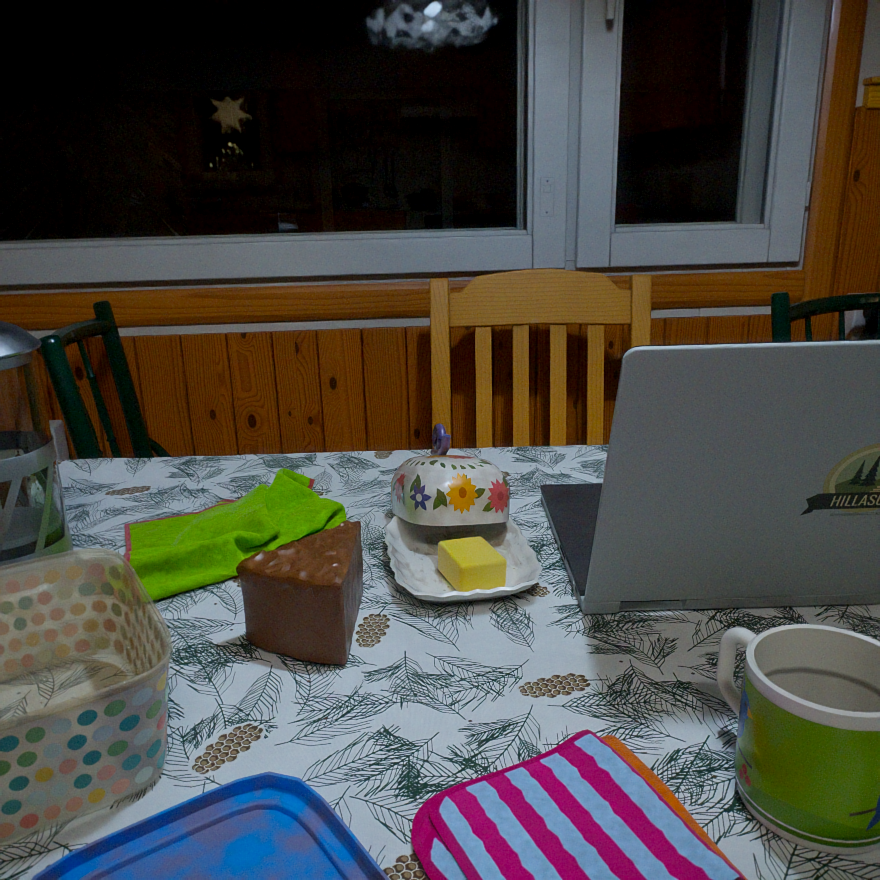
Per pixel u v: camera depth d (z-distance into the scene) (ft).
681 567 1.874
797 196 5.162
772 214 5.191
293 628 1.791
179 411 5.311
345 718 1.618
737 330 5.431
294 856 1.280
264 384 5.299
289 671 1.784
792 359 1.494
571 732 1.563
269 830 1.333
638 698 1.661
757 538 1.816
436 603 2.064
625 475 1.676
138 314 5.100
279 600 1.785
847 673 1.408
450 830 1.286
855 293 5.365
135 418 4.951
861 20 4.899
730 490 1.714
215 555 2.215
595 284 4.563
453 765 1.480
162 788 1.443
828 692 1.436
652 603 1.991
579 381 5.459
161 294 5.080
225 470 3.058
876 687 1.370
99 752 1.332
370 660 1.818
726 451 1.640
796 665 1.435
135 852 1.280
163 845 1.301
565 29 4.765
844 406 1.572
